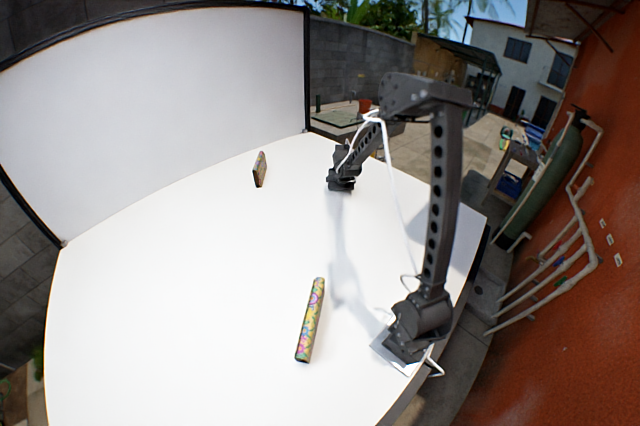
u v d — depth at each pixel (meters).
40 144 0.298
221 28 0.654
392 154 3.105
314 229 0.686
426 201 0.824
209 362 0.343
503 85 8.517
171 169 0.855
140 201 0.772
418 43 5.097
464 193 2.361
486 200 2.095
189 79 0.699
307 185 0.885
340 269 0.568
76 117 0.394
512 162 3.449
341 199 0.816
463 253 0.607
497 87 8.877
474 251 0.612
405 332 0.296
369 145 0.448
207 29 0.615
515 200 1.822
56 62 0.227
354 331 0.431
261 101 1.042
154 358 0.314
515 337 0.764
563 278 0.536
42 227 0.373
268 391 0.314
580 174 0.822
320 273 0.556
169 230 0.645
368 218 0.735
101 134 0.513
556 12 0.701
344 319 0.455
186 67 0.657
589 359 0.232
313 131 2.912
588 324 0.325
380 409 0.289
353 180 0.766
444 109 0.202
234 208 0.756
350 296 0.503
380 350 0.381
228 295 0.484
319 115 3.187
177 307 0.433
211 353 0.360
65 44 0.221
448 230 0.249
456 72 8.715
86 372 0.210
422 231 0.688
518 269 1.279
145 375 0.275
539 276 0.900
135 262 0.517
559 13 0.693
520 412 0.347
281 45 0.913
